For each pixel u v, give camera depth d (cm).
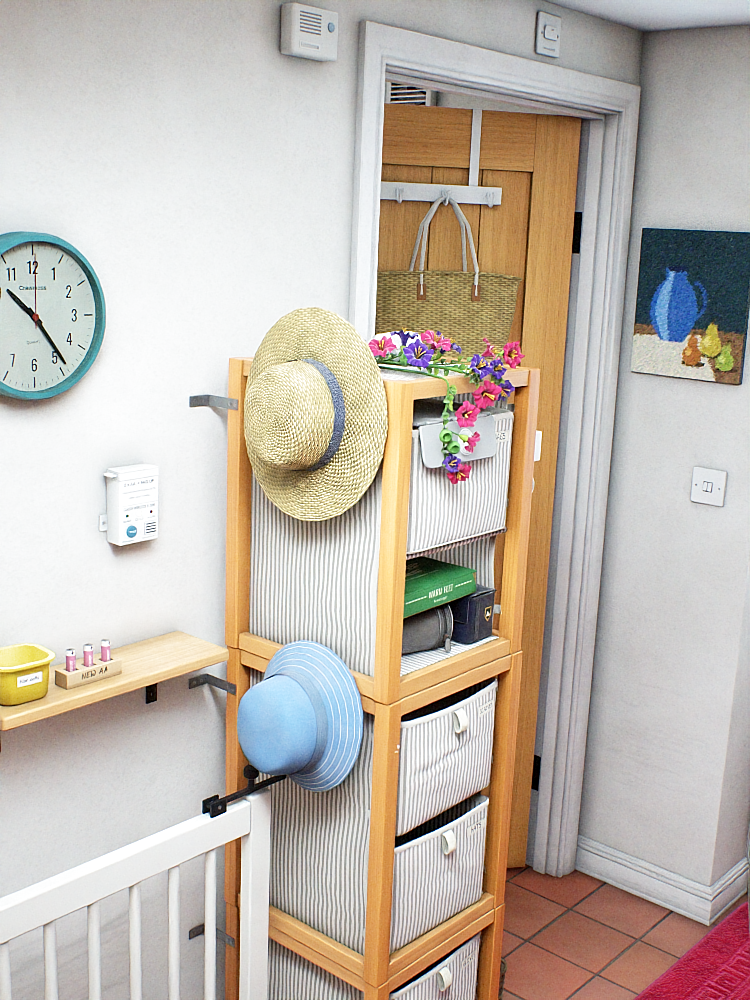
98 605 189.4
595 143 283.4
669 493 295.2
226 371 201.3
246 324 202.8
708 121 275.0
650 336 290.6
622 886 318.5
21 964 189.9
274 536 197.3
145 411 189.7
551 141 282.7
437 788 196.8
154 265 186.0
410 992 202.0
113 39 173.0
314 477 182.1
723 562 288.2
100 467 185.0
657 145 284.2
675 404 290.8
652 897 313.0
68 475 180.7
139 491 187.1
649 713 307.7
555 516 307.4
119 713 196.6
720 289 277.0
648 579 302.5
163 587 199.1
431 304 275.2
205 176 190.5
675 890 308.0
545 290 290.6
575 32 261.1
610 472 305.4
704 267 278.8
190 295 192.5
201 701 210.4
